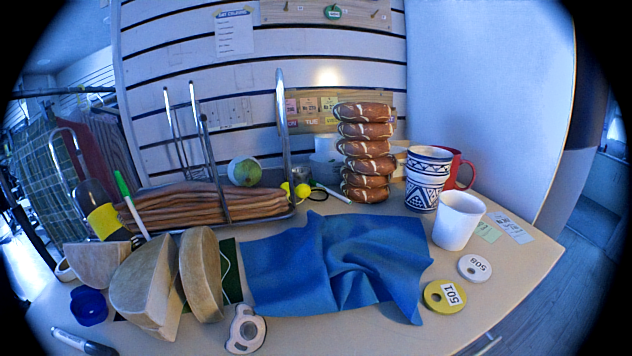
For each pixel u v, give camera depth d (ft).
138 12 0.935
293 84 1.668
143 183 1.713
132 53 1.121
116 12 0.836
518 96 0.777
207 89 1.506
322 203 1.241
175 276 0.595
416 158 0.928
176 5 1.034
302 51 1.536
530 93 0.688
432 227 0.932
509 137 0.929
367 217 1.061
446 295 0.549
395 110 1.879
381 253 0.741
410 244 0.831
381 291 0.624
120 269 0.504
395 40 1.615
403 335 0.464
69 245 0.493
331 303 0.544
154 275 0.486
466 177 1.383
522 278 0.518
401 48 1.666
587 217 3.824
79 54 4.628
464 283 0.589
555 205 1.976
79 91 1.294
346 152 1.056
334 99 1.770
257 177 1.086
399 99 1.939
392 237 0.886
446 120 1.475
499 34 0.712
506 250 0.682
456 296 0.534
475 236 0.816
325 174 1.434
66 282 0.514
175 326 0.473
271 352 0.447
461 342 0.391
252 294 0.641
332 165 1.385
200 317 0.503
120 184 0.660
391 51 1.669
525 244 0.678
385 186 1.202
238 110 1.562
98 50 5.403
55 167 0.935
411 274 0.673
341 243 0.733
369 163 1.040
